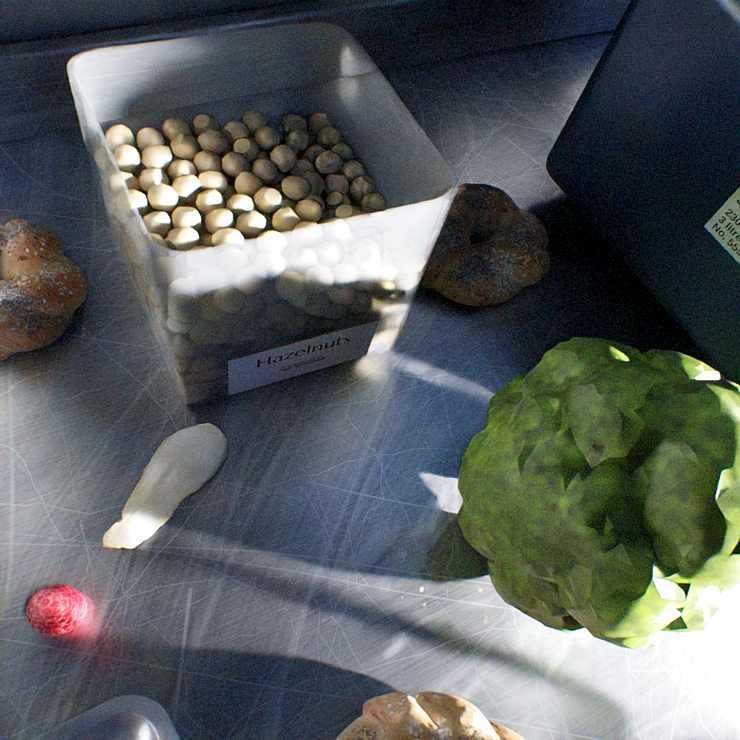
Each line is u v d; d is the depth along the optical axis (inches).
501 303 17.12
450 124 20.08
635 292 18.02
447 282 16.31
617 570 9.78
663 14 13.79
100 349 14.71
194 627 12.32
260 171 13.25
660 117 14.78
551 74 22.07
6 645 11.69
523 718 12.47
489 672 12.77
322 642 12.55
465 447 14.97
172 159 13.32
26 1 15.19
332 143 14.46
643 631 9.95
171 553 12.88
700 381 10.12
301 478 14.02
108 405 14.12
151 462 13.61
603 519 9.67
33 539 12.60
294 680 12.16
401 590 13.24
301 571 13.11
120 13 16.35
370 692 12.27
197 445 13.78
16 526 12.67
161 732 10.36
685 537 9.37
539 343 16.69
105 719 10.33
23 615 11.96
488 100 20.90
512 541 10.66
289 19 17.69
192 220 12.34
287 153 13.52
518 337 16.68
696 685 13.26
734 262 14.61
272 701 11.94
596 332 17.15
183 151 13.07
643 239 16.48
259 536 13.30
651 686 13.11
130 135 13.00
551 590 10.77
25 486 13.05
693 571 9.43
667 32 13.86
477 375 15.95
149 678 11.80
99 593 12.34
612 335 17.18
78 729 10.21
